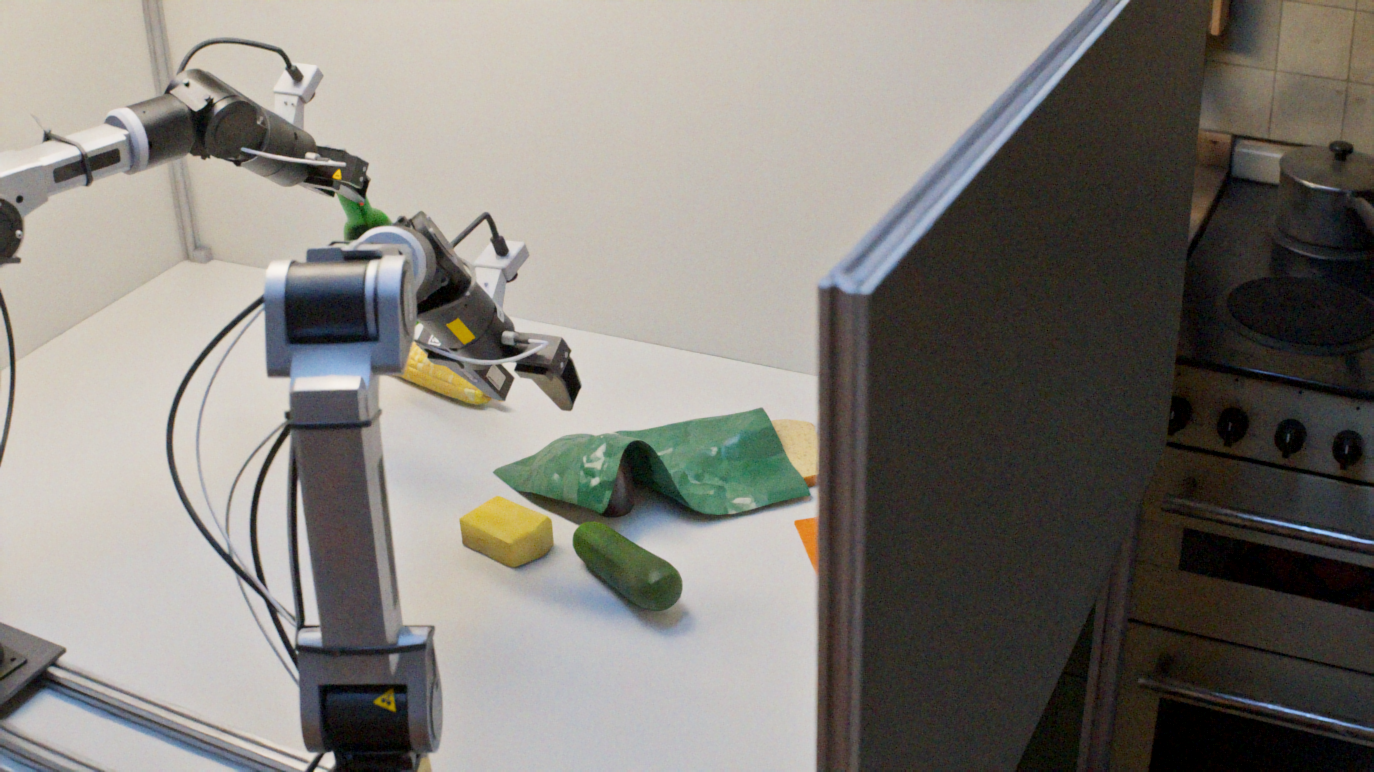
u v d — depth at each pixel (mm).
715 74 1773
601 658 1446
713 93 1785
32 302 1999
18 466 1765
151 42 2093
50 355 2002
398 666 1129
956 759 1097
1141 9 1213
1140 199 1336
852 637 847
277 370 1077
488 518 1586
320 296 1077
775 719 1366
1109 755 1916
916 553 907
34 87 1934
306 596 1539
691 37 1766
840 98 1721
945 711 1040
